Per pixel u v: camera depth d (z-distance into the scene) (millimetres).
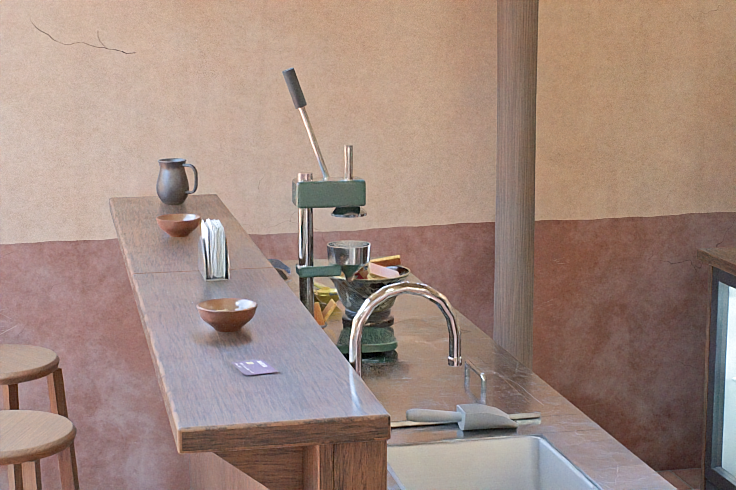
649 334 5227
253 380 2352
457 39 4897
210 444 2119
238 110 4786
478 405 2791
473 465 2707
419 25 4862
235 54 4753
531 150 4810
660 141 5110
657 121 5095
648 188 5131
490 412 2797
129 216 3941
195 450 2116
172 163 4104
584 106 5030
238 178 4825
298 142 4846
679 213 5171
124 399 4872
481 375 2953
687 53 5074
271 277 3147
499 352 3319
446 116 4935
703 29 5072
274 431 2136
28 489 3174
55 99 4660
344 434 2159
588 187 5084
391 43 4853
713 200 5190
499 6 4748
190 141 4771
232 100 4777
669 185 5145
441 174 4966
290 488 2328
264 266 3265
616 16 4998
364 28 4826
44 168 4690
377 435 2170
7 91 4625
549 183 5052
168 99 4733
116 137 4720
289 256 4905
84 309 4793
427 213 4980
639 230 5150
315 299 3863
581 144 5051
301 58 4800
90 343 4817
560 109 5014
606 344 5199
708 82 5109
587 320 5168
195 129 4768
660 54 5055
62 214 4727
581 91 5019
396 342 3324
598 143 5064
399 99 4891
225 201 4829
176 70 4723
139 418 4894
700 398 5312
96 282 4786
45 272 4746
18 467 4129
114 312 4815
